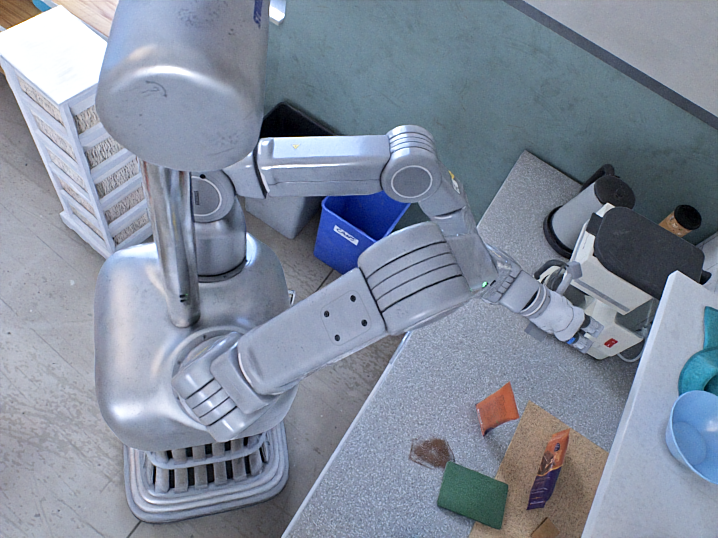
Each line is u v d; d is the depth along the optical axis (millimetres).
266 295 1011
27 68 1490
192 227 692
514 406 1164
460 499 1229
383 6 1712
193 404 721
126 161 1896
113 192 1936
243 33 398
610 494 772
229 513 1944
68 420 1967
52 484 1868
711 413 827
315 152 863
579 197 1532
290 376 638
